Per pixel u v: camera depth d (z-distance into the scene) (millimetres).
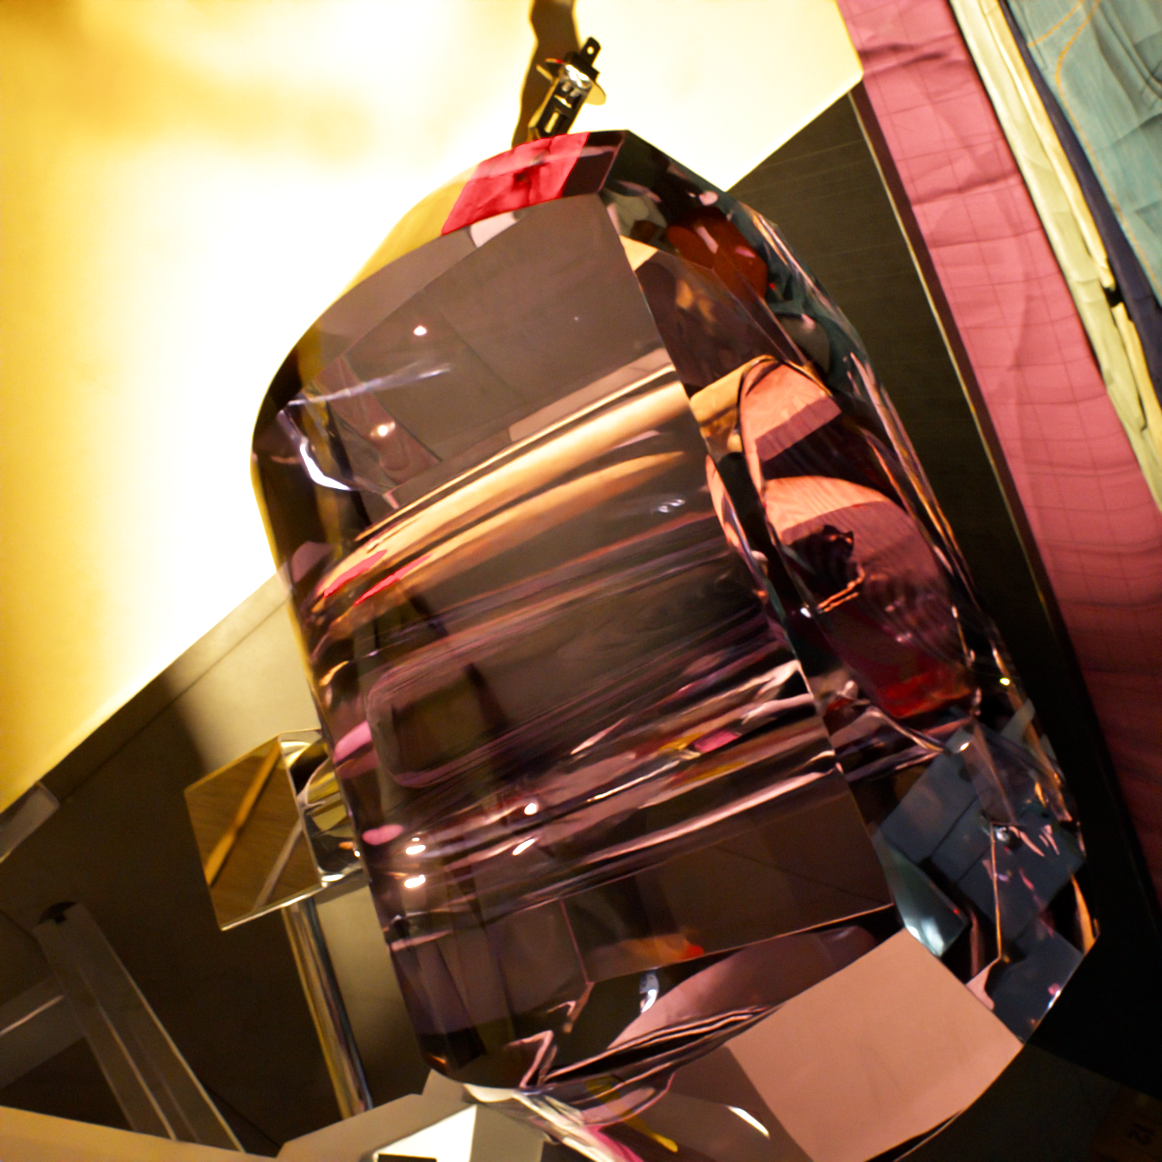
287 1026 942
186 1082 570
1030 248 704
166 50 281
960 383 796
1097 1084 1934
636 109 377
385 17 317
